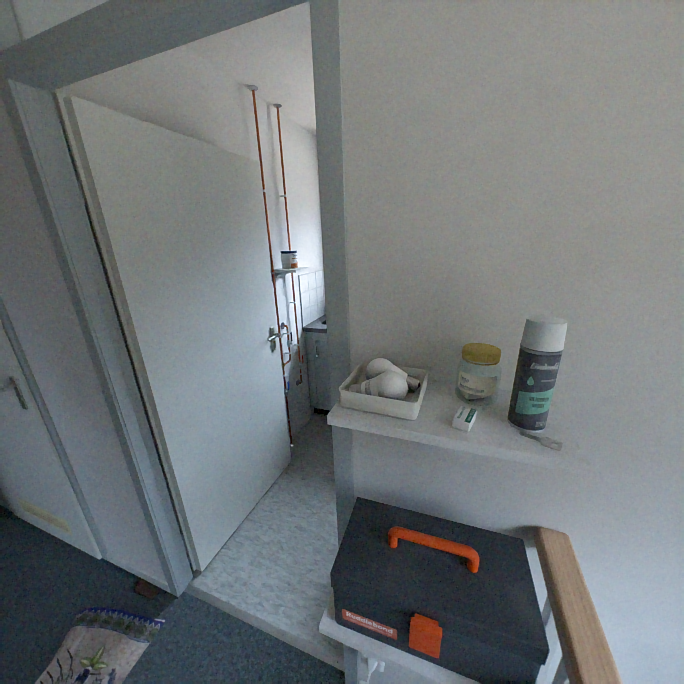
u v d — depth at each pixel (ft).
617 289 1.507
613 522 1.892
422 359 1.995
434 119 1.551
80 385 3.683
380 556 1.757
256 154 5.824
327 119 1.696
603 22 1.241
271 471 6.562
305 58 4.582
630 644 2.127
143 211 3.484
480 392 1.642
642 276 1.457
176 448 4.223
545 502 2.011
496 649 1.443
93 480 4.429
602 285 1.524
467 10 1.375
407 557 1.746
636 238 1.420
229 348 4.999
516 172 1.501
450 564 1.701
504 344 1.782
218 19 1.882
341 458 2.485
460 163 1.572
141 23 1.902
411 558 1.740
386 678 3.361
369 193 1.779
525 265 1.615
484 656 1.487
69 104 2.807
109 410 3.554
